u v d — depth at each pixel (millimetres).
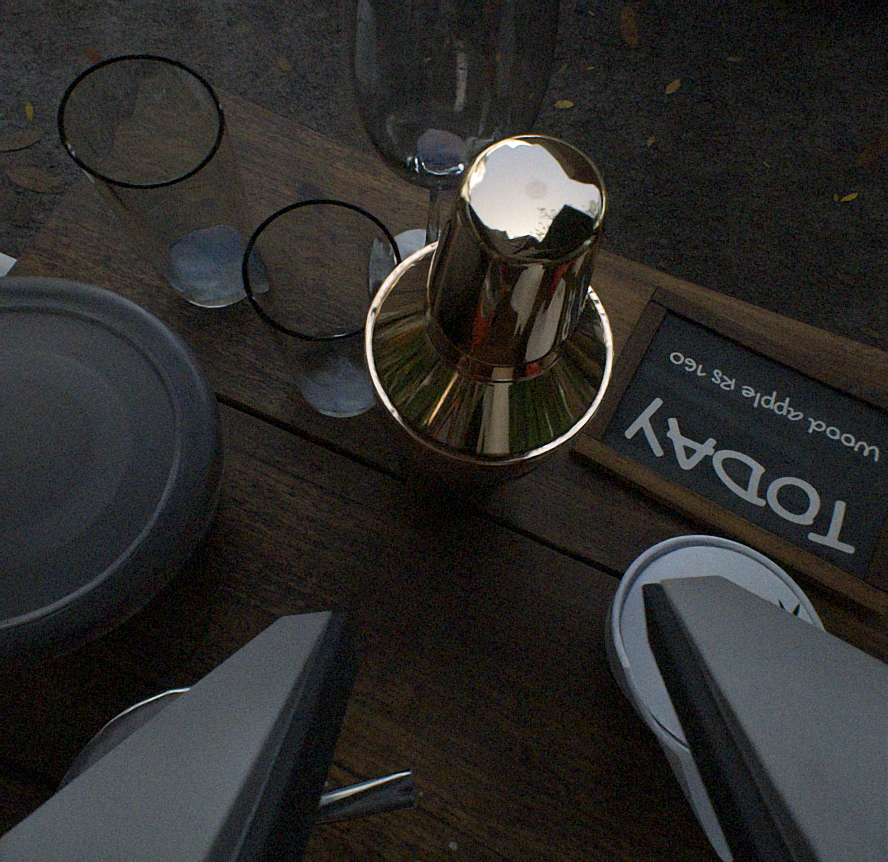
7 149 1481
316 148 445
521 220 159
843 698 52
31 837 52
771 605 65
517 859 325
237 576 358
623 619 304
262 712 61
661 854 329
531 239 158
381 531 369
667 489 374
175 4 1627
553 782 335
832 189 1553
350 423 387
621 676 286
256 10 1636
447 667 349
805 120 1609
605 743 342
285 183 436
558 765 338
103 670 342
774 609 64
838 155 1582
